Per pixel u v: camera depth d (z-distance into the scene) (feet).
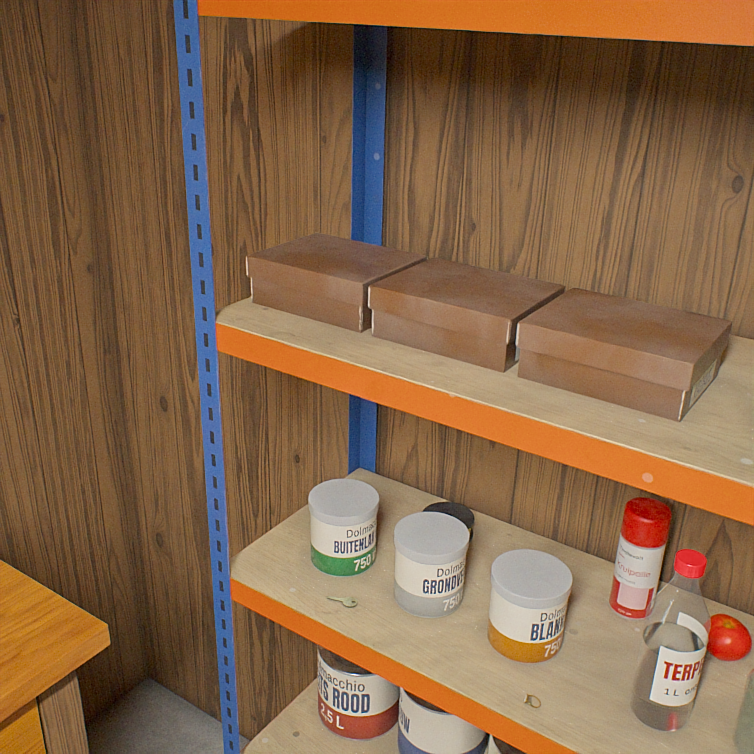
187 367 6.112
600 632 4.052
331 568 4.358
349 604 4.173
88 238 6.123
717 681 3.781
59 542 6.615
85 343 6.338
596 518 4.576
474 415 3.150
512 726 3.565
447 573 4.015
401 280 3.648
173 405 6.350
